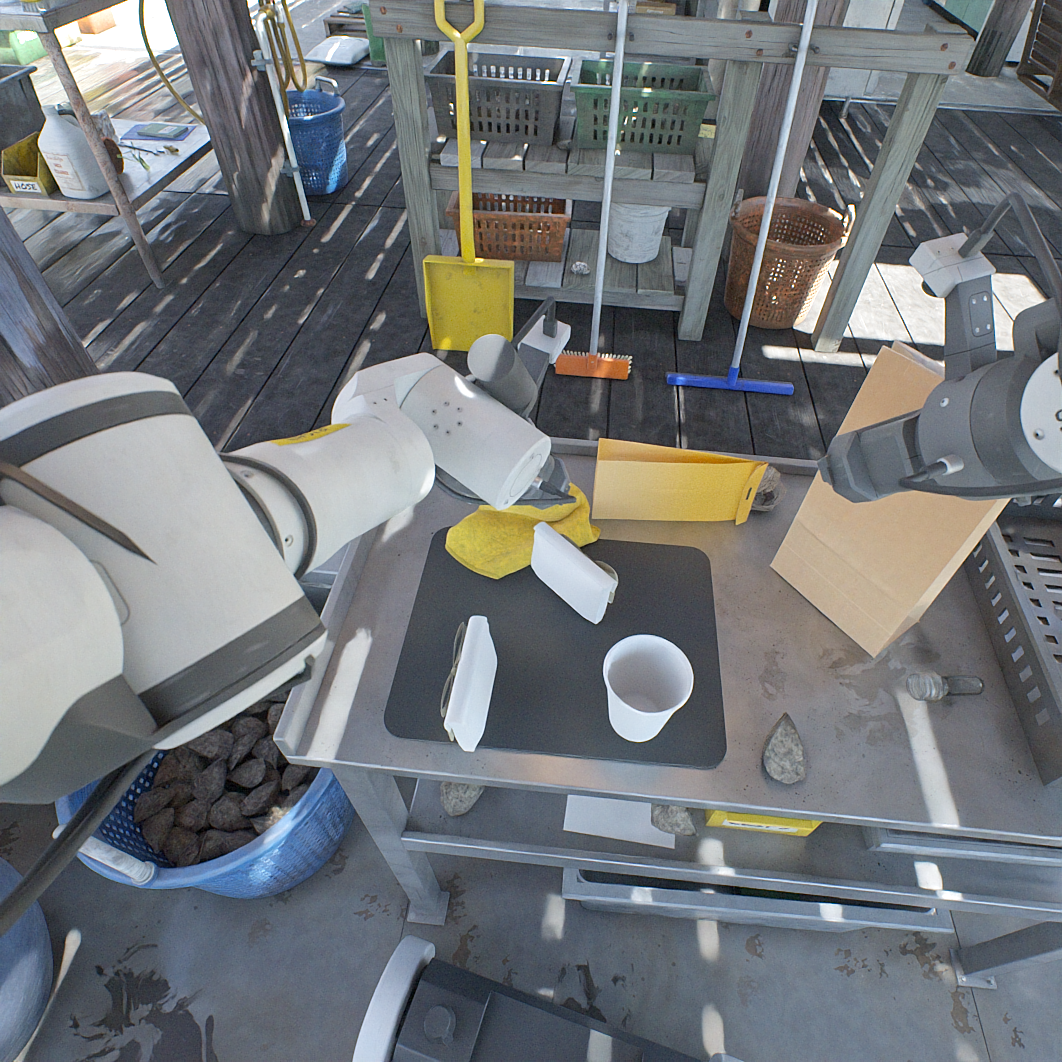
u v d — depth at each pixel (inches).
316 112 132.28
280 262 112.46
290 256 114.06
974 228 130.76
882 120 174.22
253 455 12.50
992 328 16.32
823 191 140.69
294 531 12.22
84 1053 42.48
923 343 101.87
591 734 24.82
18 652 7.23
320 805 43.30
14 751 7.37
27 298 52.64
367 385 16.33
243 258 113.02
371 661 26.80
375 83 181.11
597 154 85.08
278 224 118.40
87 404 8.82
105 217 121.81
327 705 25.46
